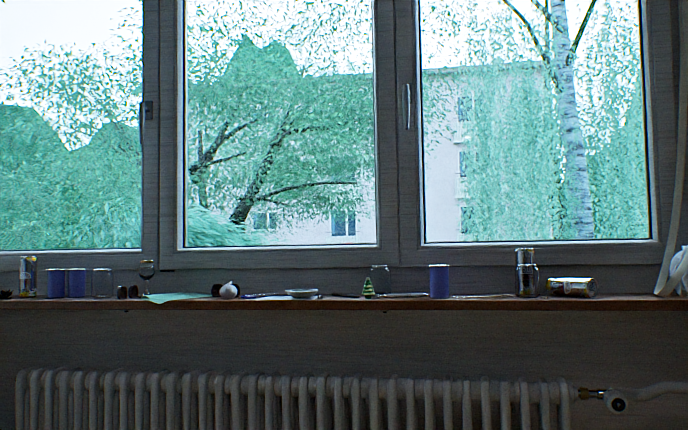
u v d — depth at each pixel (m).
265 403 1.800
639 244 1.768
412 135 1.909
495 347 1.882
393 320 1.946
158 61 2.095
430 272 1.724
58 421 1.972
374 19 1.960
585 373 1.828
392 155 1.918
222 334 2.052
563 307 1.603
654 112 1.781
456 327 1.907
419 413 1.913
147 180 2.072
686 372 1.776
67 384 1.937
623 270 1.789
